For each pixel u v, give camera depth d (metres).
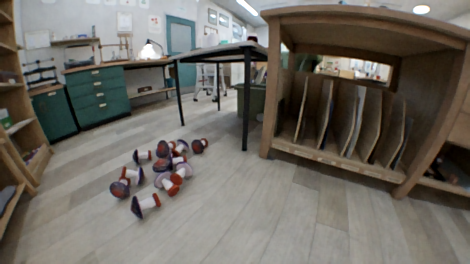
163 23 2.137
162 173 0.547
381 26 0.244
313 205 0.462
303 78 1.024
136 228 0.350
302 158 0.798
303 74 1.012
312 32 0.606
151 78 2.344
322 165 0.708
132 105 2.126
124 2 1.348
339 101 0.785
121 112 1.503
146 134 1.130
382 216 0.294
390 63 0.528
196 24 2.818
